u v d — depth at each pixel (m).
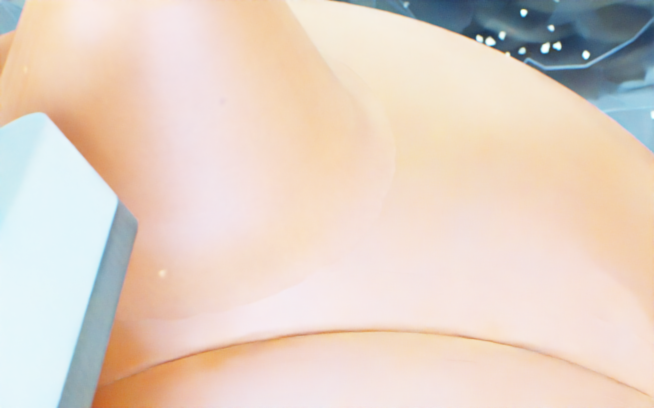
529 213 0.100
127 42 0.083
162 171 0.088
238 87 0.087
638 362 0.096
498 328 0.093
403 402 0.087
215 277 0.090
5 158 0.079
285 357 0.088
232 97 0.087
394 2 0.236
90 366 0.071
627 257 0.102
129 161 0.087
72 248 0.075
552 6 0.247
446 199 0.097
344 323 0.090
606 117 0.120
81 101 0.086
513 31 0.244
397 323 0.091
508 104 0.108
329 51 0.107
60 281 0.073
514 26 0.245
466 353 0.090
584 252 0.100
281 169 0.091
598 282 0.099
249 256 0.091
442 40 0.115
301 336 0.089
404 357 0.089
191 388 0.086
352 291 0.091
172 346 0.088
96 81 0.085
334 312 0.090
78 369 0.070
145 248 0.090
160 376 0.087
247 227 0.091
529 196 0.101
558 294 0.096
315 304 0.090
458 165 0.100
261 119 0.089
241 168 0.089
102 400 0.087
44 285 0.071
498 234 0.097
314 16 0.112
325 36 0.109
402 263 0.093
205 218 0.090
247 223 0.091
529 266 0.096
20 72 0.089
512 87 0.111
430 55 0.111
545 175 0.103
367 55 0.107
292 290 0.091
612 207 0.105
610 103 0.252
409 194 0.097
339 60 0.106
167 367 0.088
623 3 0.252
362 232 0.094
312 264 0.092
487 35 0.243
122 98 0.085
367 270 0.092
